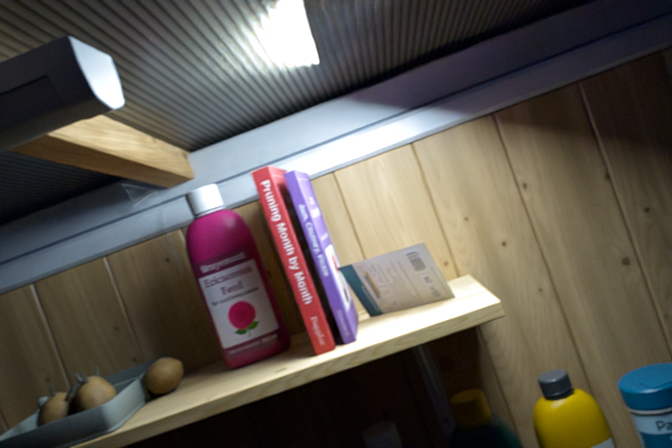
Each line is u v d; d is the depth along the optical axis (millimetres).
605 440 836
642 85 923
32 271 999
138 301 996
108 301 998
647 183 930
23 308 1010
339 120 989
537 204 943
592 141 933
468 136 945
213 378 875
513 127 940
